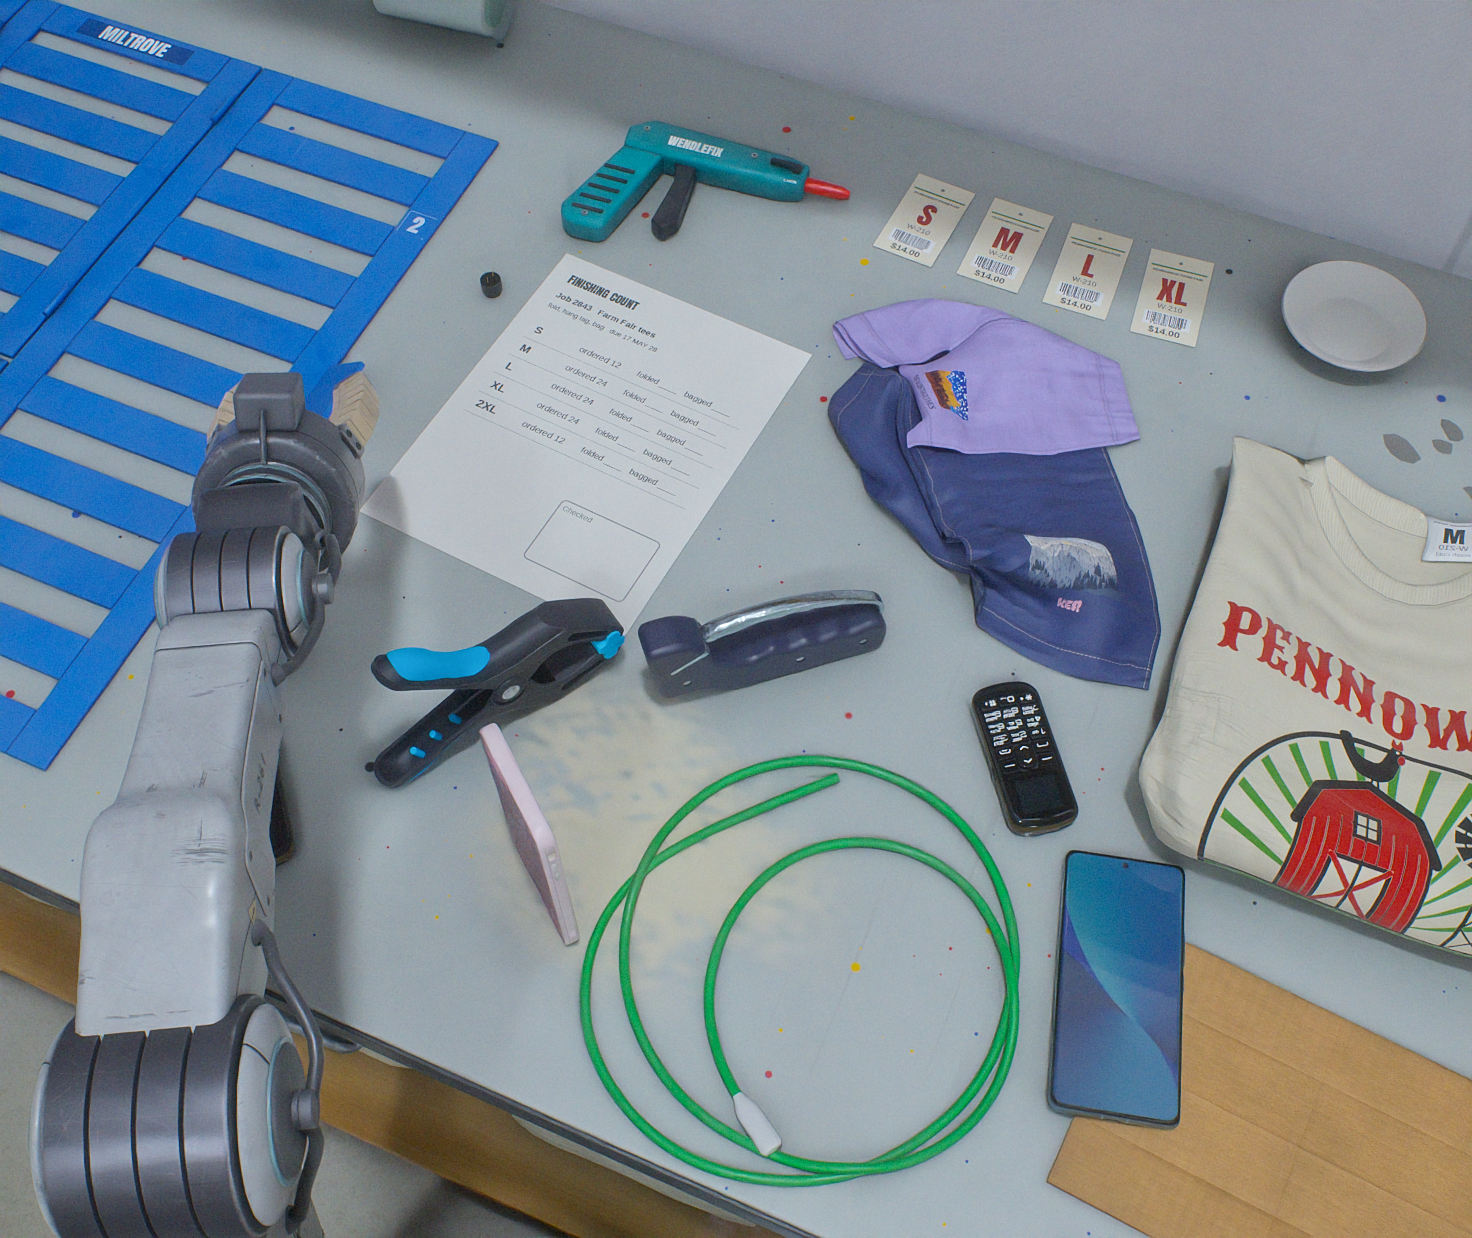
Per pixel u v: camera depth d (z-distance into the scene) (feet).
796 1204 2.863
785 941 3.118
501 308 3.958
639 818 3.251
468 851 3.212
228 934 1.999
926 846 3.222
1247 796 3.039
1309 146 4.029
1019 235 4.092
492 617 3.496
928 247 4.068
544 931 3.126
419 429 3.762
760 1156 2.906
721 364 3.867
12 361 3.846
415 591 3.530
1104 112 4.202
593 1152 4.981
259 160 4.222
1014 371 3.764
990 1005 3.053
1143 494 3.676
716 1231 5.015
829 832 3.237
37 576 3.529
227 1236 1.925
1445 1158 2.892
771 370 3.858
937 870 3.196
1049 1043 3.016
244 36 4.476
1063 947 3.072
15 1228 5.627
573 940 3.073
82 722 3.358
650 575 3.553
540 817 2.673
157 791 2.115
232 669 2.293
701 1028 3.028
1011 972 3.047
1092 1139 2.909
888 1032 3.025
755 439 3.750
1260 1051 2.993
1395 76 3.776
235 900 2.030
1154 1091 2.917
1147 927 3.095
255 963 2.104
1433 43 3.670
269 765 2.329
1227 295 3.993
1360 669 3.275
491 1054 3.000
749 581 3.548
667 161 4.151
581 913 3.144
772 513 3.643
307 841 3.221
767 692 3.403
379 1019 3.034
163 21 4.508
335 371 3.807
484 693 3.314
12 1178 5.716
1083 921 3.101
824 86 4.382
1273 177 4.149
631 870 3.191
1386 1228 2.829
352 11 4.533
